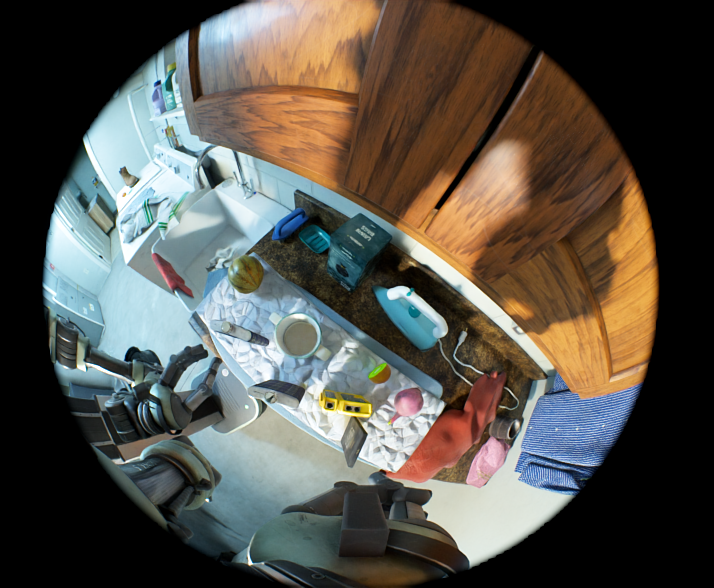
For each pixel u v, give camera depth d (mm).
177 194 673
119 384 712
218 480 117
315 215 681
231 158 675
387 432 374
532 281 78
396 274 677
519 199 55
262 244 639
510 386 570
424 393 425
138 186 646
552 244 55
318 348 351
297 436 1096
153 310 1187
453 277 547
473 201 74
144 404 114
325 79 59
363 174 100
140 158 838
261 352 406
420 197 92
